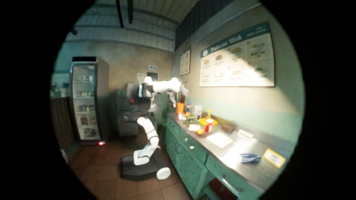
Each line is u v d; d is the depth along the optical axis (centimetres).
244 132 58.5
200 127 82.0
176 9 146.7
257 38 47.5
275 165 23.0
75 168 56.4
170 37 229.3
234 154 40.5
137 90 77.8
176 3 128.8
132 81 196.4
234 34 67.0
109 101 174.9
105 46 149.2
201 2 109.6
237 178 27.7
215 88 99.6
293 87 29.6
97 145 123.1
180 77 191.7
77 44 110.5
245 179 23.3
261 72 50.2
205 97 116.5
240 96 70.4
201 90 124.5
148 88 66.5
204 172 49.6
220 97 92.7
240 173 26.6
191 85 149.7
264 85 49.0
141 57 197.5
